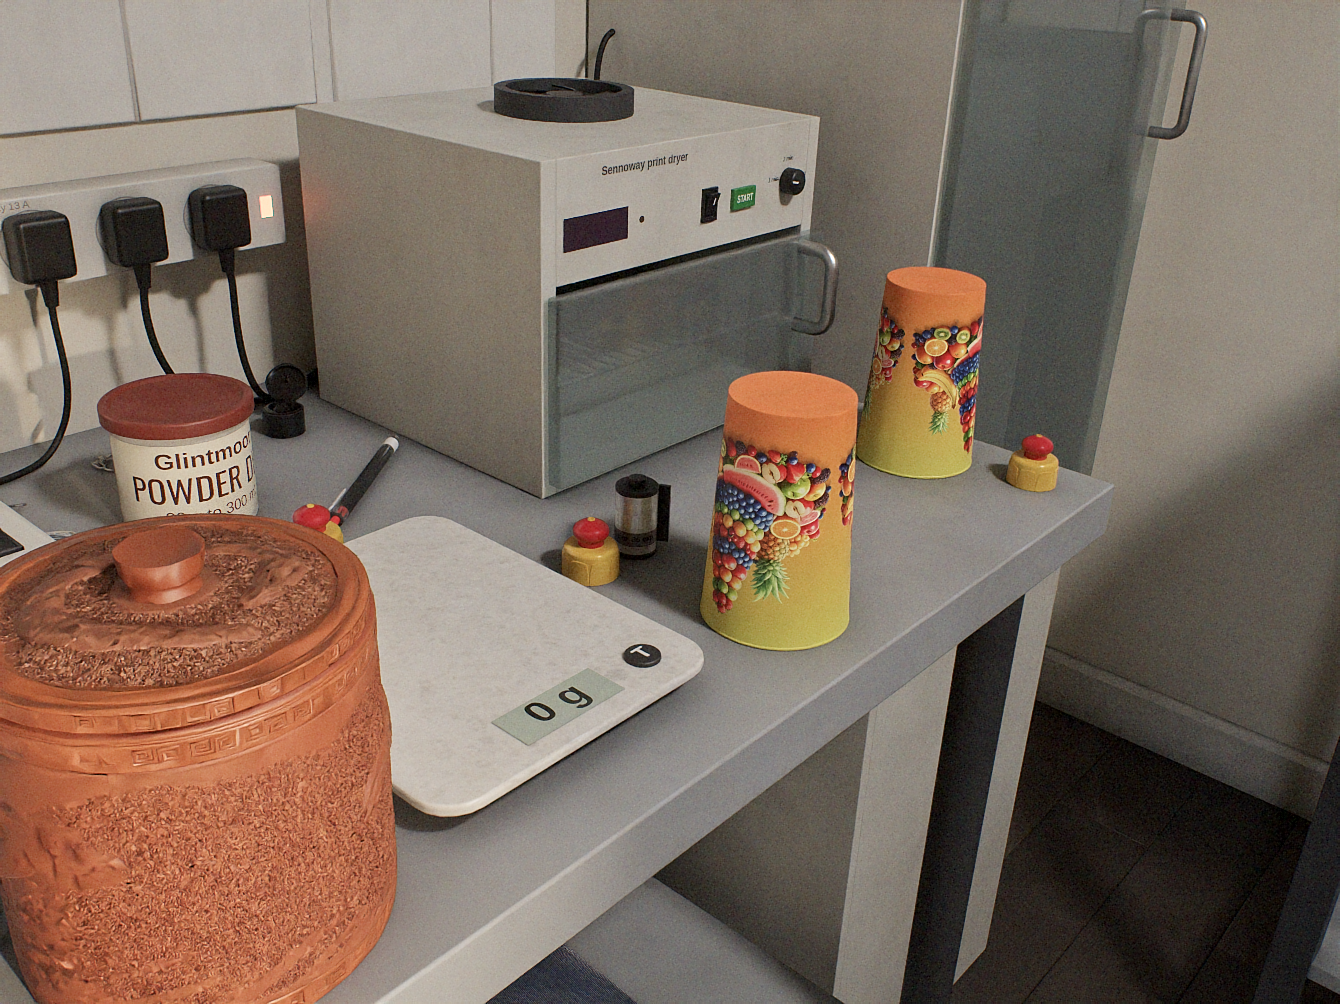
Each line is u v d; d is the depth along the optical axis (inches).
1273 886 68.58
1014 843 70.92
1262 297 67.18
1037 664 55.85
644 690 22.64
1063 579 80.39
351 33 36.16
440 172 30.00
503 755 20.78
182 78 32.84
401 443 33.97
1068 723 81.61
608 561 27.33
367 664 16.39
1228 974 62.72
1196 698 76.74
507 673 22.96
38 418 33.01
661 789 21.26
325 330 35.40
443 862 19.46
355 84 36.78
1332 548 68.69
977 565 28.96
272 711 14.79
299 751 15.33
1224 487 71.65
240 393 28.97
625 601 26.85
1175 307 70.42
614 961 46.52
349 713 16.04
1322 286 65.05
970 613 28.53
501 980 18.98
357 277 33.58
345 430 34.62
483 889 18.97
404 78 37.99
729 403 24.43
